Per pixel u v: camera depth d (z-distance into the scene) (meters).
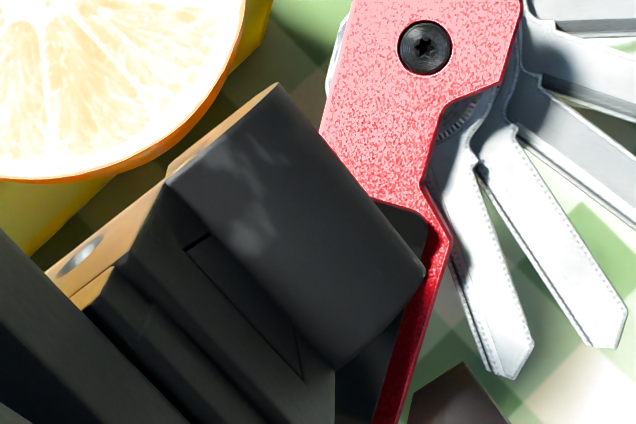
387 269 0.074
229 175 0.069
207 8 0.170
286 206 0.070
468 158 0.140
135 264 0.057
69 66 0.169
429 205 0.139
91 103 0.168
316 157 0.073
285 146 0.071
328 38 0.269
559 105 0.140
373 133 0.139
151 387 0.052
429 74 0.137
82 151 0.166
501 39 0.133
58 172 0.165
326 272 0.071
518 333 0.144
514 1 0.131
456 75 0.135
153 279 0.057
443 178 0.142
